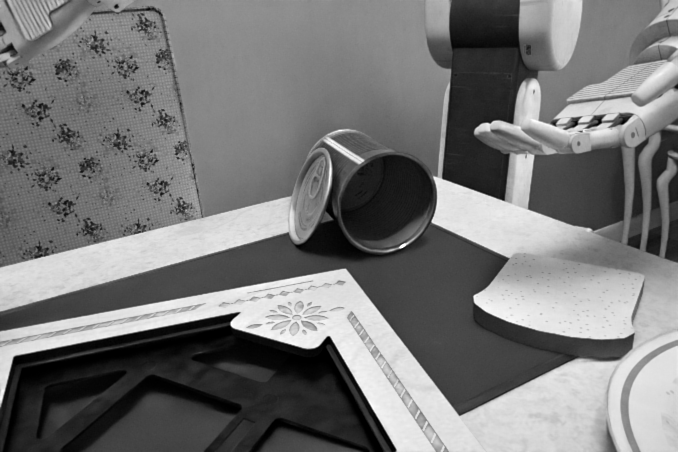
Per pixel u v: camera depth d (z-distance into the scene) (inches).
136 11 34.92
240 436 11.89
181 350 14.50
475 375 13.62
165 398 13.62
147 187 36.64
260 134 55.00
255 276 19.12
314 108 57.04
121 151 35.53
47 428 12.95
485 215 22.82
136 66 35.16
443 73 63.62
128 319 14.79
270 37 52.75
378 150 19.54
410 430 11.13
